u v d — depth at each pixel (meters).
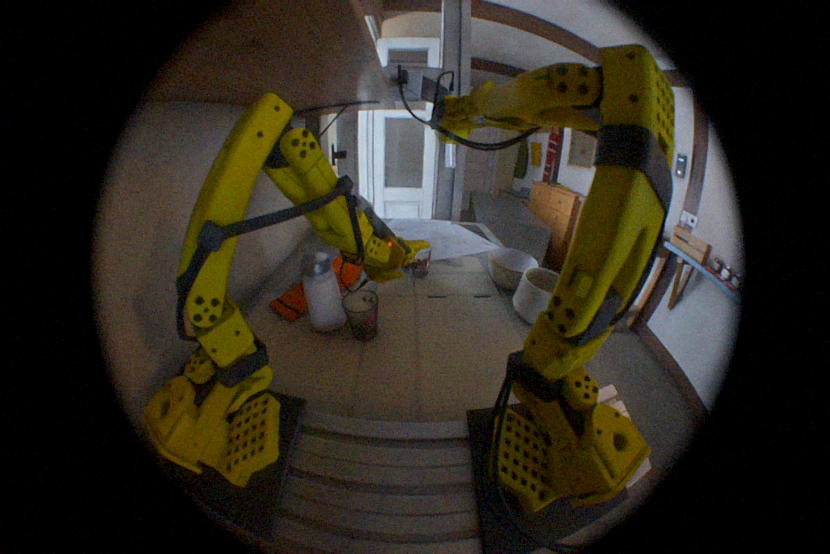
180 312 0.062
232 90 0.151
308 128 0.497
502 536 0.053
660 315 0.892
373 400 0.198
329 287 0.254
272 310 0.306
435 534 0.066
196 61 0.054
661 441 0.341
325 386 0.206
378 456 0.118
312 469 0.099
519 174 3.155
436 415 0.186
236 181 0.080
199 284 0.070
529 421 0.135
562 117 0.099
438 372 0.234
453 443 0.134
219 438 0.074
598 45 0.670
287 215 0.093
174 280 0.158
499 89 0.108
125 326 0.070
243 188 0.086
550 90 0.066
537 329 0.109
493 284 0.404
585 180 1.783
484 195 2.370
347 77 0.224
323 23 0.085
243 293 0.315
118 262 0.066
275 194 0.406
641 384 0.723
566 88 0.063
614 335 1.143
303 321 0.293
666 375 0.685
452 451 0.123
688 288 0.643
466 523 0.070
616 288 0.088
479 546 0.051
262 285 0.369
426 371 0.235
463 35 0.454
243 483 0.063
